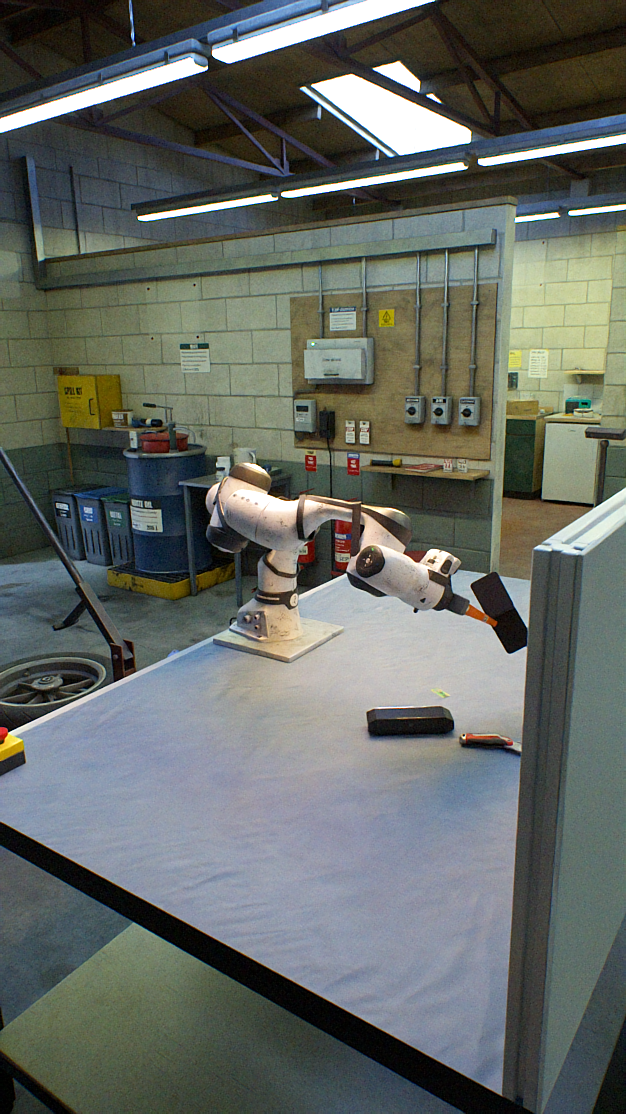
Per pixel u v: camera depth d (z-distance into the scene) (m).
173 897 1.203
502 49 5.718
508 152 4.700
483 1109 0.911
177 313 5.699
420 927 1.129
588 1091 1.562
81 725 1.760
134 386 6.155
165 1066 1.640
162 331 5.831
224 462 5.192
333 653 2.128
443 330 4.471
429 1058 0.928
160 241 7.476
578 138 4.463
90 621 4.996
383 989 1.023
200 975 1.873
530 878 0.794
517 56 5.749
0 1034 1.727
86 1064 1.649
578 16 5.242
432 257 4.446
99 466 6.648
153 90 6.548
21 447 6.568
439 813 1.398
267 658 2.106
